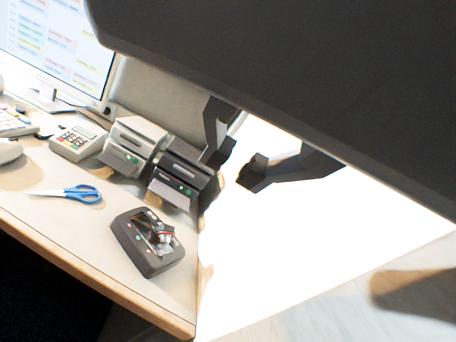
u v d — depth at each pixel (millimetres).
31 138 420
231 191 376
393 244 100
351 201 137
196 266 327
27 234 230
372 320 85
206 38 52
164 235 274
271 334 129
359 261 112
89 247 259
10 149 311
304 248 155
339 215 140
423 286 75
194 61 59
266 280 175
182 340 244
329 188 162
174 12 52
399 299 80
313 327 107
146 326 338
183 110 767
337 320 98
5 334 608
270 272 175
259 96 56
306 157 68
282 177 81
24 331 639
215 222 368
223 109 74
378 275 92
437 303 69
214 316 215
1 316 641
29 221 246
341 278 116
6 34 555
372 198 123
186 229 409
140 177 514
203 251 346
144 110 817
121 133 433
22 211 253
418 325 71
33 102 583
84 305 808
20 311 681
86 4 64
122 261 265
